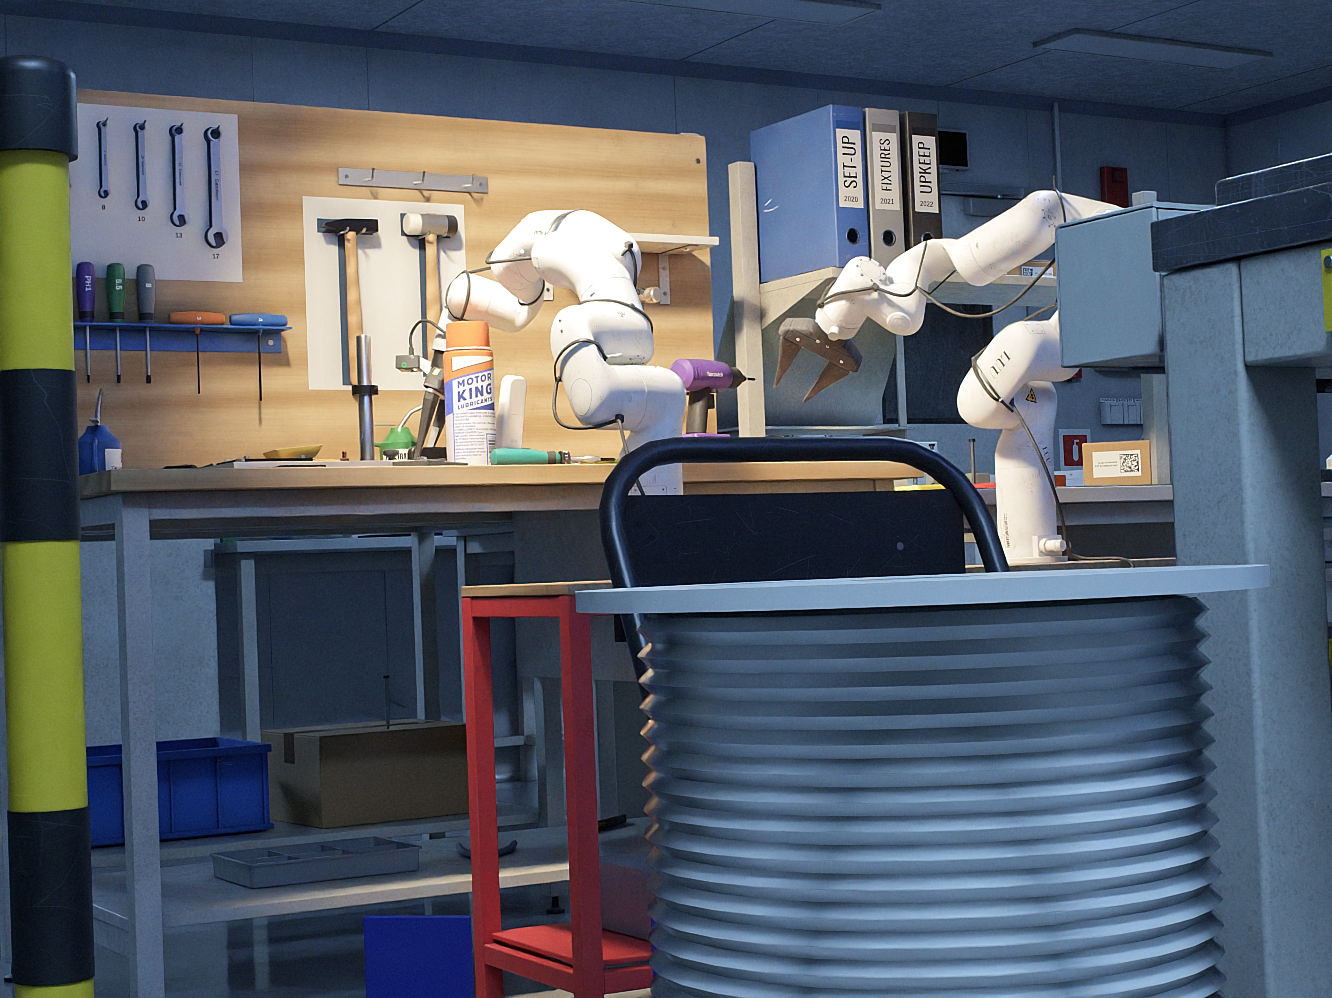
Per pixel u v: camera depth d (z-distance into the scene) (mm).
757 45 7470
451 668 7139
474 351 3585
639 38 7307
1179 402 1129
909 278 3591
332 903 3337
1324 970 1101
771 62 7732
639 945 3081
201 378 3833
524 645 4088
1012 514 3529
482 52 7302
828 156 4268
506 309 3685
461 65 7264
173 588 6057
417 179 4058
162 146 3817
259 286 3895
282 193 3926
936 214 4378
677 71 7688
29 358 890
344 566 6888
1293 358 1064
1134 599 805
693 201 4366
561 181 4216
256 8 6728
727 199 7771
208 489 3197
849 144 4277
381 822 4312
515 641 7262
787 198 4389
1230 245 1094
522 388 3761
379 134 4028
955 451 8233
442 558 7060
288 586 6869
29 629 887
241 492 3257
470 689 3247
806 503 1912
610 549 1762
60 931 884
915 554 1955
